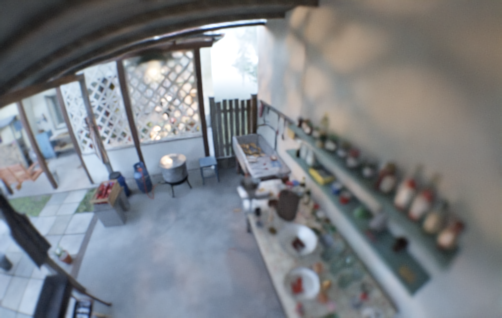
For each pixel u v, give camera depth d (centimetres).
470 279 42.8
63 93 237.1
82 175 362.8
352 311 94.2
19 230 81.2
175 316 147.0
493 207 38.5
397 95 88.7
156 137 341.4
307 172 169.8
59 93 231.4
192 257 215.4
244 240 241.8
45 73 139.2
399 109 89.4
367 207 125.1
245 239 243.2
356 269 123.3
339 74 134.5
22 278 120.0
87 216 254.9
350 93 127.6
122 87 273.5
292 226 160.0
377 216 103.3
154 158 356.0
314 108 178.7
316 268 123.8
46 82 136.5
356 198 135.6
